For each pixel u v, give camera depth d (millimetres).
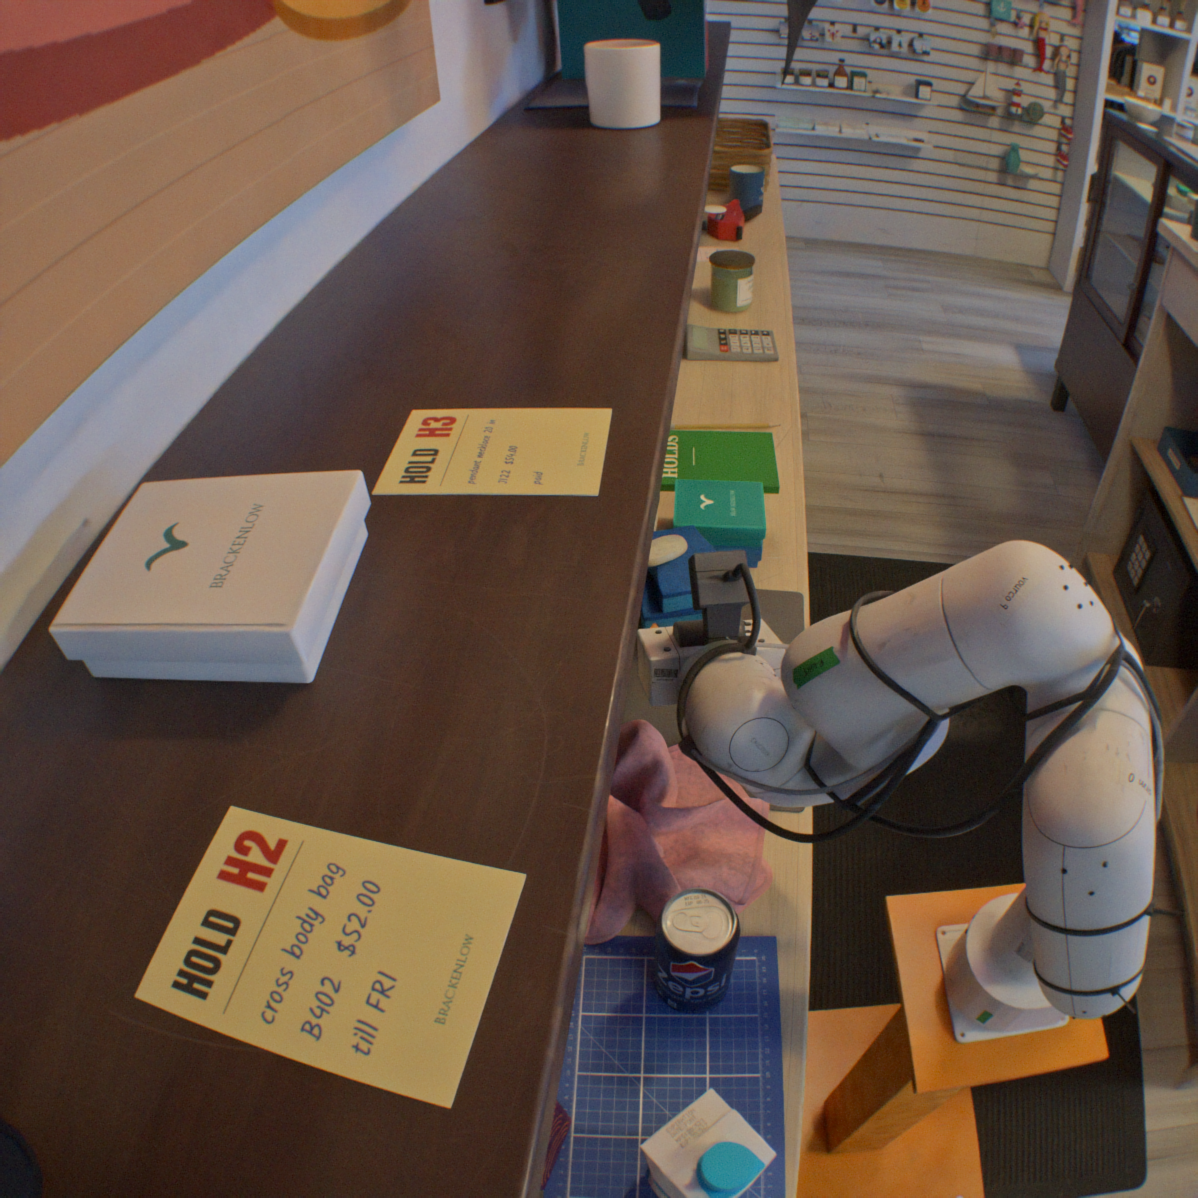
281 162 423
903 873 1668
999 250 3903
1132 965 458
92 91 259
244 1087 195
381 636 307
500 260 551
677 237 568
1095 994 477
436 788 260
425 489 366
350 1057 201
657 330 463
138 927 227
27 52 218
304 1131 187
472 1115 192
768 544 1018
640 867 670
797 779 601
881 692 497
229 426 419
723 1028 626
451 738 273
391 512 357
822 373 3058
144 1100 190
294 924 228
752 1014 632
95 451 357
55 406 289
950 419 2828
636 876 678
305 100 432
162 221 332
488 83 851
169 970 217
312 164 459
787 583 970
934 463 2644
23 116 227
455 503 359
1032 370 3091
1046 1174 1199
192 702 288
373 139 534
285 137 421
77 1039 201
